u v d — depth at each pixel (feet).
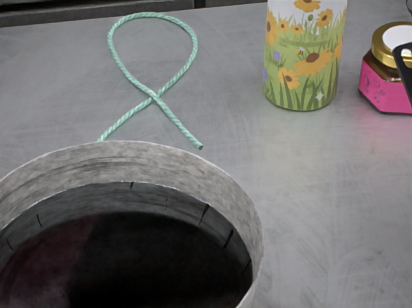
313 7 2.483
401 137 2.624
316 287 2.242
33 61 2.873
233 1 3.187
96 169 2.256
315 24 2.517
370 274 2.271
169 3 3.151
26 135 2.631
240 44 2.934
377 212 2.418
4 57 2.888
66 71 2.838
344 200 2.449
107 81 2.803
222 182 2.159
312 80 2.632
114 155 2.239
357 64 2.861
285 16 2.525
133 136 2.628
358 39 2.952
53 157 2.199
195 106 2.720
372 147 2.594
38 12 3.095
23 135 2.631
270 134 2.633
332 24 2.537
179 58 2.883
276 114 2.694
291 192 2.470
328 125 2.660
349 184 2.491
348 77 2.815
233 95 2.756
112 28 2.969
